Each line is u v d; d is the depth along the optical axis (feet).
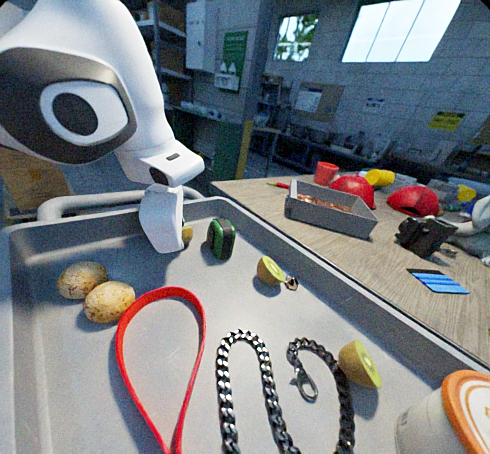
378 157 12.334
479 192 4.920
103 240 1.282
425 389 0.917
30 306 0.865
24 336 0.706
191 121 8.697
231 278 1.245
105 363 0.754
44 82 0.532
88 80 0.595
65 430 0.608
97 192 7.050
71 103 0.585
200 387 0.748
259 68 5.979
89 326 0.851
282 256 1.442
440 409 0.618
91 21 0.614
